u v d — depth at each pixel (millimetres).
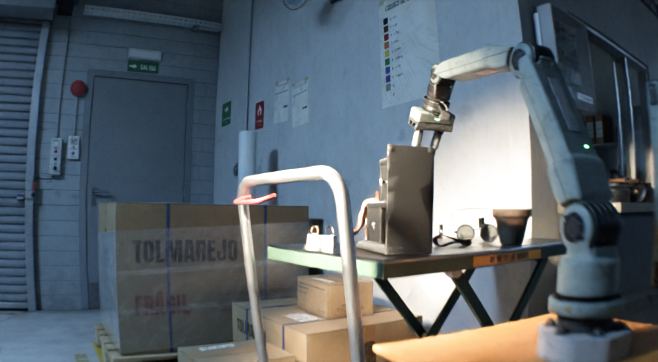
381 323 1923
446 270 1045
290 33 3372
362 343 923
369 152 2587
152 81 4223
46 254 3627
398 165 1033
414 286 2261
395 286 2374
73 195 3788
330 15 2946
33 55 3560
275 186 3461
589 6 2198
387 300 2418
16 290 3411
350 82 2748
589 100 1846
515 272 1786
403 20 2375
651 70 2727
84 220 3828
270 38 3637
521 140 1788
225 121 4316
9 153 3441
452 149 2096
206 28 4444
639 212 1818
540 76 813
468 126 2020
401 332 1978
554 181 764
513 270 1795
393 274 961
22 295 3439
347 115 2763
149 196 4173
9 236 3410
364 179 2615
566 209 743
